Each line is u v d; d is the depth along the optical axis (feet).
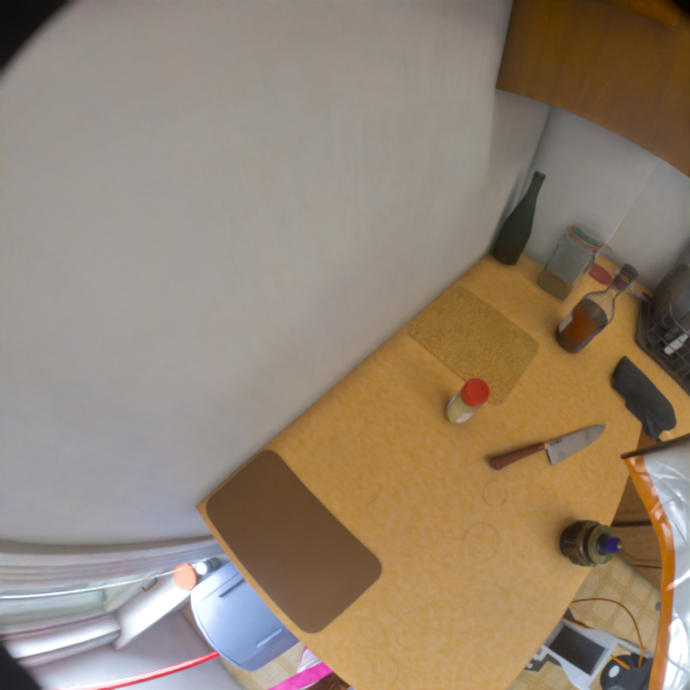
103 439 0.568
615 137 1.139
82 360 0.425
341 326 1.282
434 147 0.875
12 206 0.170
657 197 1.691
